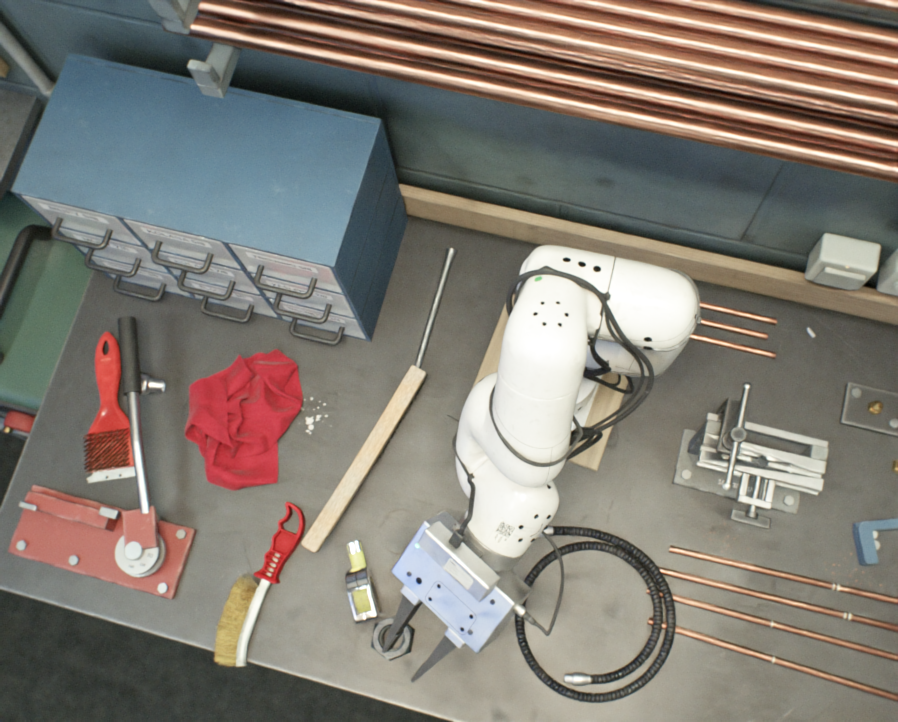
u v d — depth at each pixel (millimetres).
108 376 1424
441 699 1289
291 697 2165
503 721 1277
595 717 1271
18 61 1341
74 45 1302
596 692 1280
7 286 1620
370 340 1426
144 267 1373
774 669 1274
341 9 969
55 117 1222
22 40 1329
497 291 1441
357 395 1410
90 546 1362
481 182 1369
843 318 1397
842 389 1369
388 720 2139
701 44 816
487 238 1465
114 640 2222
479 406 975
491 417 943
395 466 1378
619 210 1337
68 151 1207
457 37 956
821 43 808
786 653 1278
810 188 1148
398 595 1330
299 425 1404
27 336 1662
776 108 911
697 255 1362
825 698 1260
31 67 1360
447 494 1363
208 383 1412
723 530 1326
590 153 1208
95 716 2180
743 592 1294
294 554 1354
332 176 1175
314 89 1241
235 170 1186
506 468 955
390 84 1178
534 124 1177
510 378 888
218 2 978
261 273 1211
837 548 1311
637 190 1268
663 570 1308
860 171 894
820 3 849
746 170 1148
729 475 1111
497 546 1020
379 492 1370
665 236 1377
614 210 1341
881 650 1265
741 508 1333
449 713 1284
